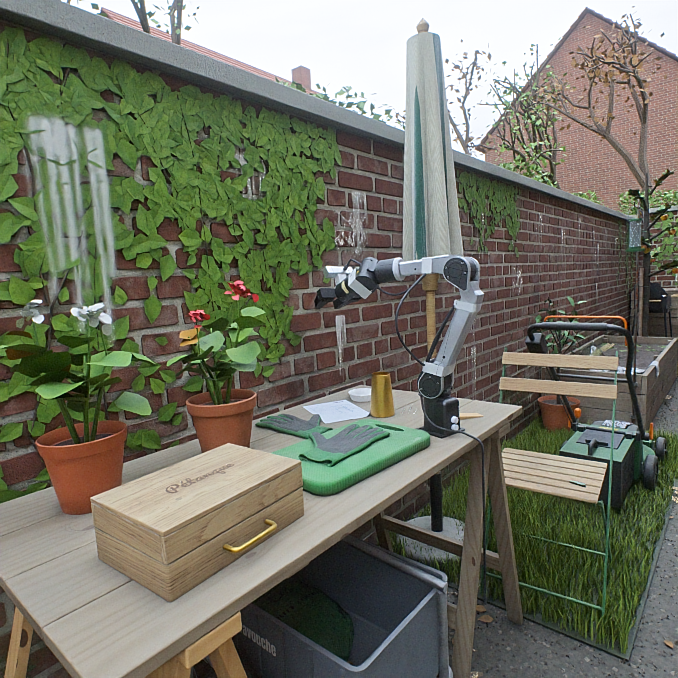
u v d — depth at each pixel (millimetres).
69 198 1047
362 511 798
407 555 1883
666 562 1815
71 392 1074
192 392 1312
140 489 704
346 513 794
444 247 1722
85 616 575
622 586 1668
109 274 1130
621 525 2074
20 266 988
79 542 746
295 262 1587
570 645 1440
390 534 2034
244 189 1421
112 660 504
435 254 1755
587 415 3409
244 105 1407
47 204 1015
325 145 1677
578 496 1409
